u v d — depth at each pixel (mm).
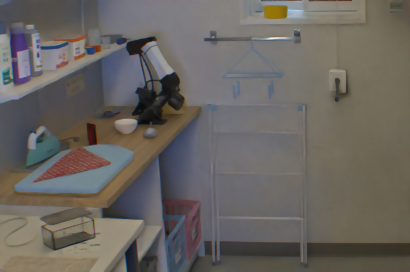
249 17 4160
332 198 4266
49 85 3455
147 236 3374
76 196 2730
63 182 2789
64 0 3615
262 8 4262
